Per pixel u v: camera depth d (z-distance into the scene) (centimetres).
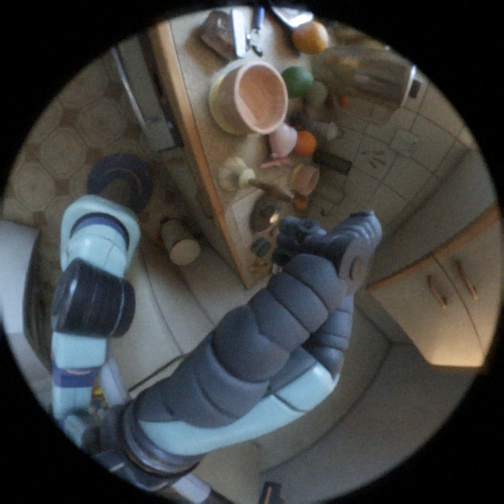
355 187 38.0
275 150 21.3
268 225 48.0
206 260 121.9
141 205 65.2
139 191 52.9
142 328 34.7
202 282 110.2
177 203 91.1
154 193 70.3
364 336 69.1
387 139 14.3
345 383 52.4
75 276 5.6
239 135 16.4
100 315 7.9
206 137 13.5
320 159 34.0
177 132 14.9
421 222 16.4
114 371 10.1
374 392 34.4
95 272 9.2
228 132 14.8
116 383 8.4
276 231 54.4
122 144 30.9
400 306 23.3
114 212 17.1
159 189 71.2
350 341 70.3
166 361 29.0
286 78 6.8
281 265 10.3
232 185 21.9
